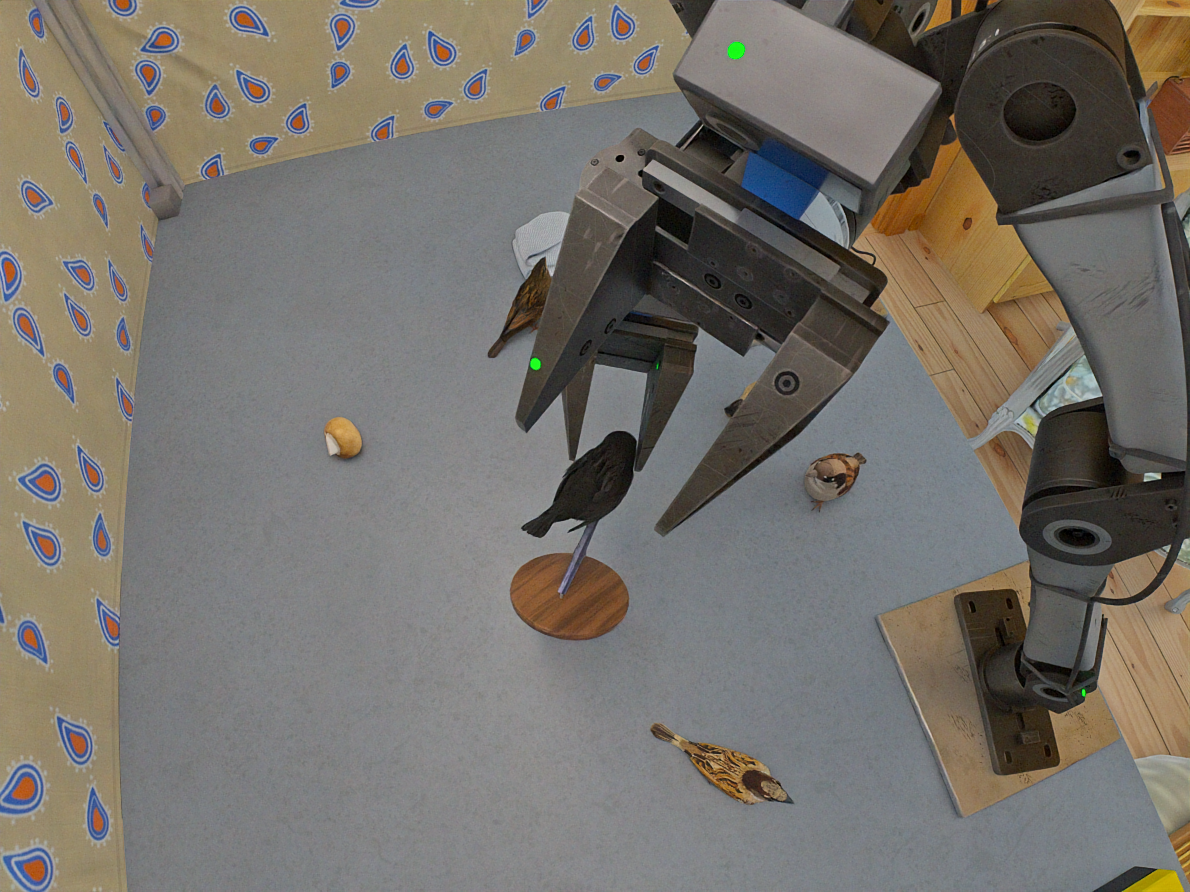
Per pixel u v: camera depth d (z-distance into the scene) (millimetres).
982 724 580
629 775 572
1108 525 305
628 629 639
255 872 521
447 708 600
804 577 666
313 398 769
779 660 624
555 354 241
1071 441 332
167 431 745
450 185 957
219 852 528
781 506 705
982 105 198
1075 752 562
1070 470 322
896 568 670
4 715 434
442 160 987
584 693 608
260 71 853
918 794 560
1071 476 320
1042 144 197
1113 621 1493
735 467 222
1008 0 200
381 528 689
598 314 247
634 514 700
